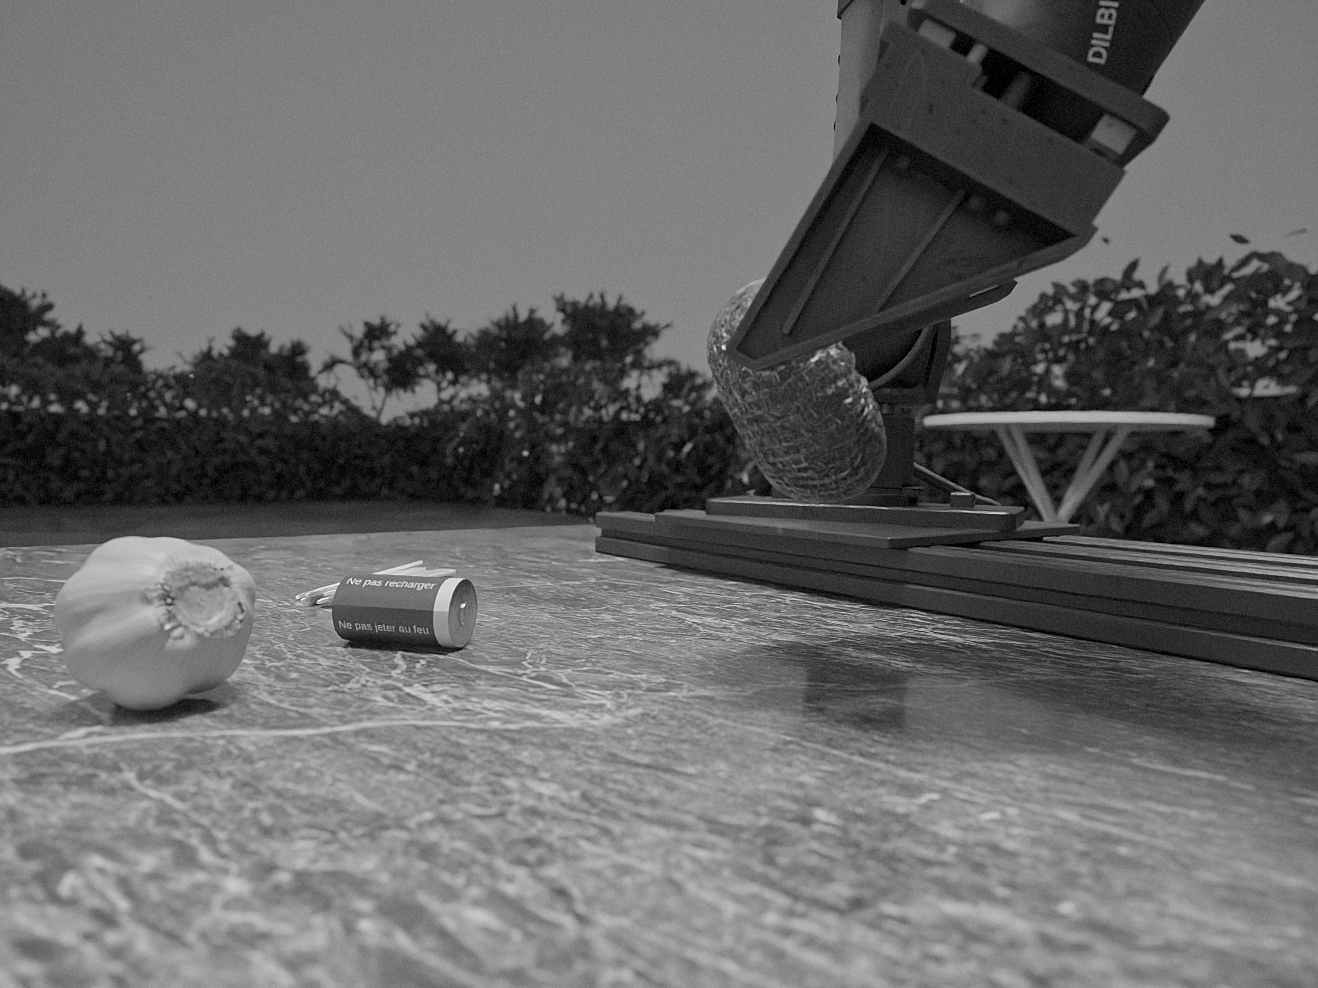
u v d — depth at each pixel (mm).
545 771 202
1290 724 250
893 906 144
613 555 642
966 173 218
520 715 245
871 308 247
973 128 216
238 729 229
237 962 125
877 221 244
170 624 233
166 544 247
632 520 621
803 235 237
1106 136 224
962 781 201
